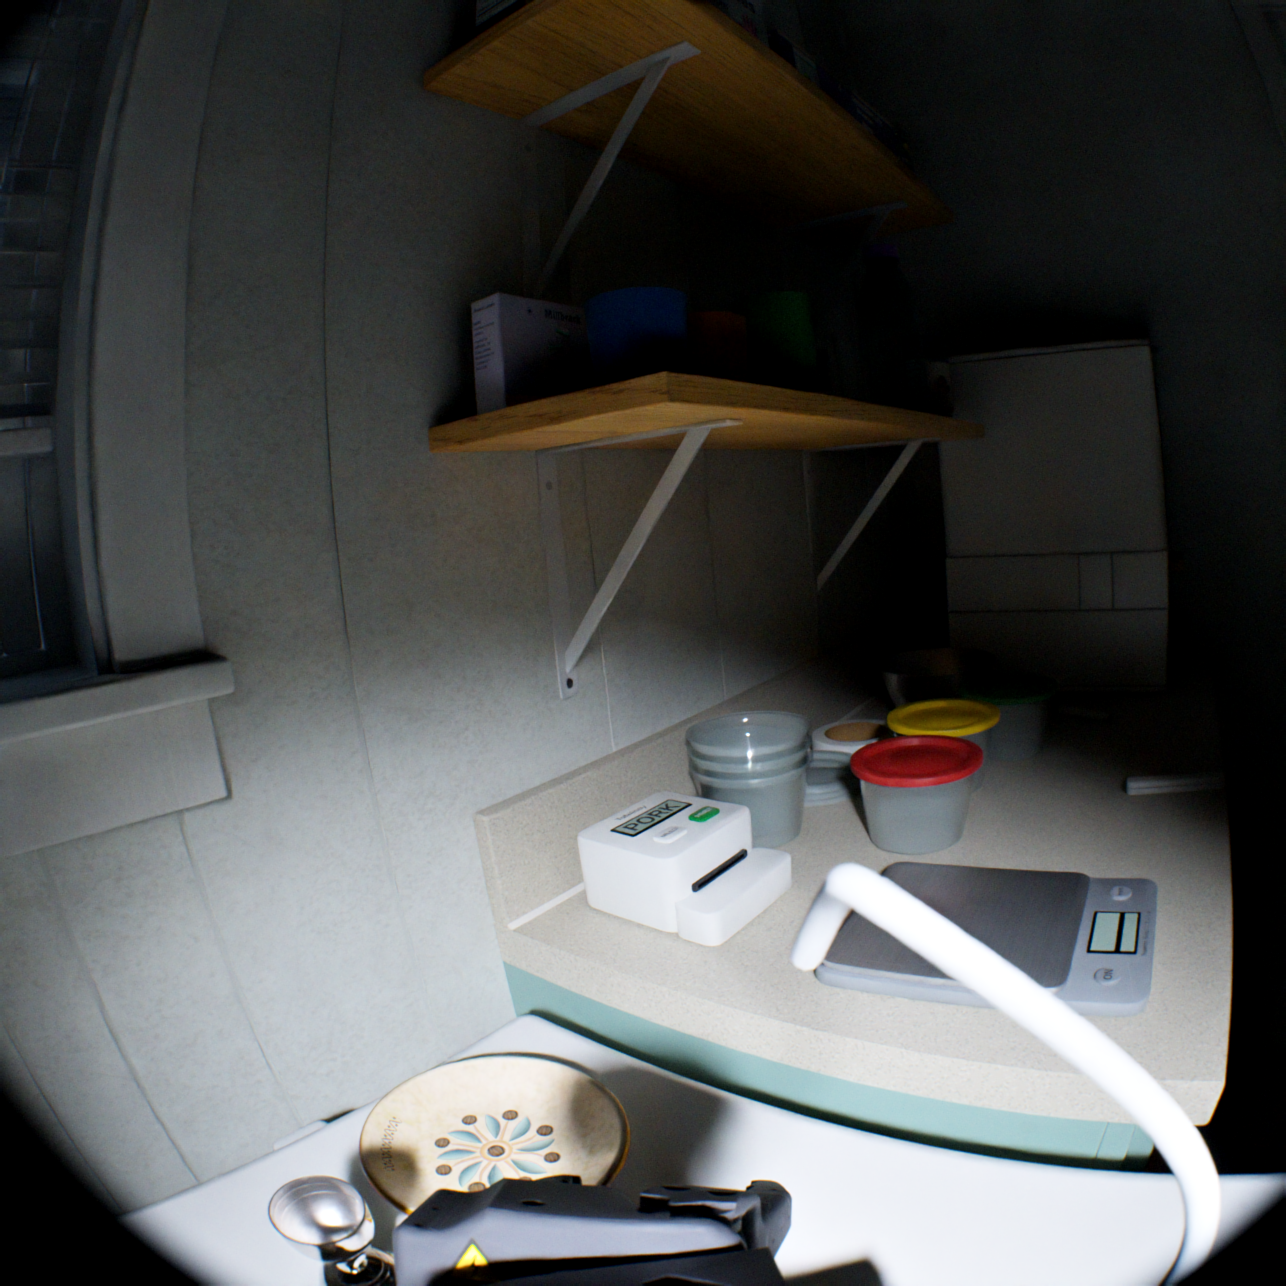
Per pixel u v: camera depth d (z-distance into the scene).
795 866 0.647
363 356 0.503
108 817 0.330
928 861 0.618
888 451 1.296
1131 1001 0.347
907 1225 0.252
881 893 0.066
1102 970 0.383
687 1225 0.098
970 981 0.060
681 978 0.487
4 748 0.281
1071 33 1.061
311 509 0.471
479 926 0.566
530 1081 0.379
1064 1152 0.318
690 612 0.814
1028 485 1.037
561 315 0.565
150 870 0.356
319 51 0.442
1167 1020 0.333
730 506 0.882
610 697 0.709
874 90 1.314
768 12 1.042
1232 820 1.089
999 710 0.765
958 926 0.472
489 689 0.594
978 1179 0.273
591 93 0.580
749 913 0.553
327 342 0.478
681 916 0.535
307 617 0.467
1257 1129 0.812
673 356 0.479
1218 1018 0.316
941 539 1.382
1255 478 1.031
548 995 0.554
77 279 0.335
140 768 0.352
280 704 0.446
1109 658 0.991
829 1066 0.408
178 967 0.357
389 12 0.488
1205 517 1.093
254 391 0.434
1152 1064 0.301
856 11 1.296
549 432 0.511
